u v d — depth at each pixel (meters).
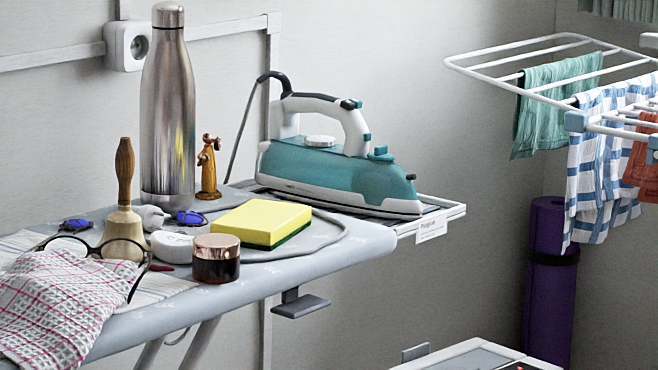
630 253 3.383
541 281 3.382
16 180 2.245
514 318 3.508
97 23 2.310
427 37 3.007
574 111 2.705
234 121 2.603
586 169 2.862
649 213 3.334
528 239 3.410
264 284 1.921
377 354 3.091
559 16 3.379
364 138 2.277
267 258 1.983
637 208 3.108
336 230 2.129
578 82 3.058
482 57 3.180
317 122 2.784
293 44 2.686
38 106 2.250
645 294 3.379
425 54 3.014
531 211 3.376
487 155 3.273
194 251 1.896
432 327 3.236
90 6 2.292
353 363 3.029
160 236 1.985
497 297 3.427
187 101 2.142
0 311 1.734
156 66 2.124
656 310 3.370
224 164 2.604
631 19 3.189
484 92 3.213
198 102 2.522
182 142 2.152
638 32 3.266
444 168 3.150
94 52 2.300
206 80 2.527
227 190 2.312
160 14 2.113
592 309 3.473
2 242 2.021
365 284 3.008
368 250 2.084
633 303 3.403
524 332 3.442
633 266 3.385
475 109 3.199
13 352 1.637
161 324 1.782
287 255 2.000
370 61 2.875
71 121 2.308
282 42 2.661
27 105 2.233
